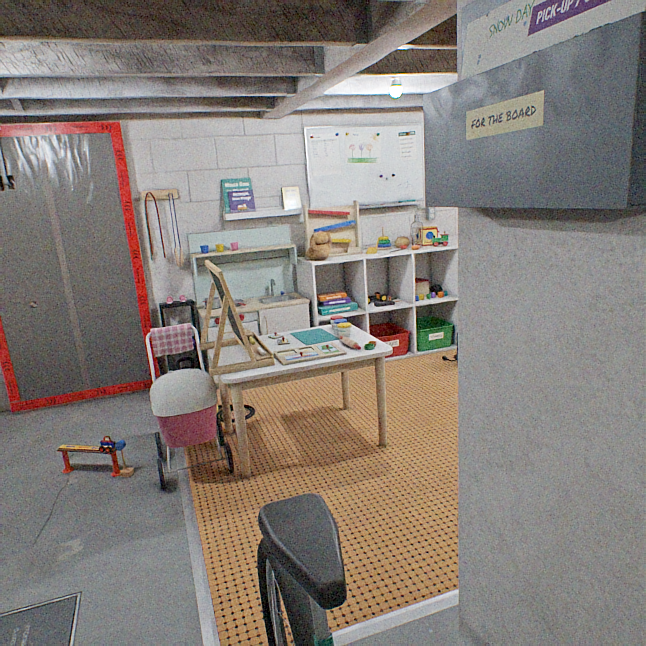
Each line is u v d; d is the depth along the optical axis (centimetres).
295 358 230.2
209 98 295.5
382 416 247.0
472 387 75.5
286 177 357.7
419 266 405.8
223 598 163.0
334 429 272.0
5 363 316.9
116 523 206.4
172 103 289.7
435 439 253.7
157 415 215.8
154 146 326.5
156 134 325.4
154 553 187.1
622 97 39.5
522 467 67.3
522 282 62.1
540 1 52.3
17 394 322.9
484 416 73.7
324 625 77.3
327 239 340.9
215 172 341.8
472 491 79.7
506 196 53.5
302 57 219.9
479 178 57.3
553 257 56.7
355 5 177.9
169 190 333.1
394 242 395.3
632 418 50.1
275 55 216.3
